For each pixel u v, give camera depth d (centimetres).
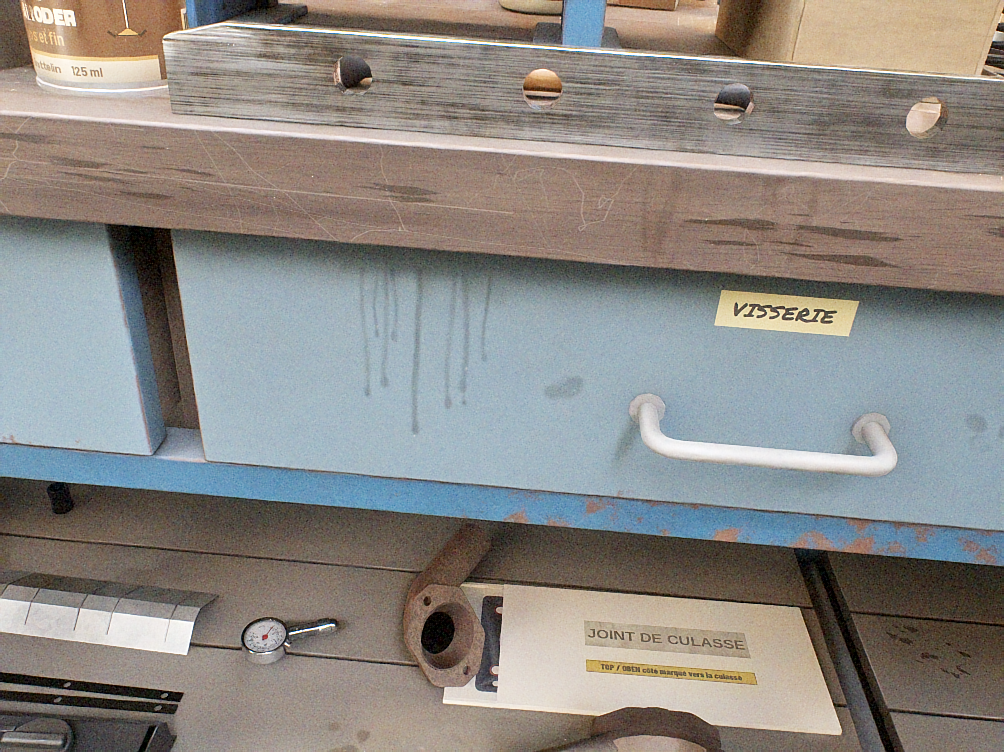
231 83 33.2
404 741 88.7
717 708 93.8
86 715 89.2
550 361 40.4
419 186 33.3
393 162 32.9
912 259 33.5
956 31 43.2
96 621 98.1
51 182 34.3
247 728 89.0
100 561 108.7
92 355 41.9
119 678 93.4
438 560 105.5
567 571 112.3
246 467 45.6
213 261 38.8
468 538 108.7
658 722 78.4
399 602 105.7
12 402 43.8
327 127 33.6
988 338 38.2
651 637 102.1
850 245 33.4
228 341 41.0
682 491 43.8
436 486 45.4
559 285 38.3
